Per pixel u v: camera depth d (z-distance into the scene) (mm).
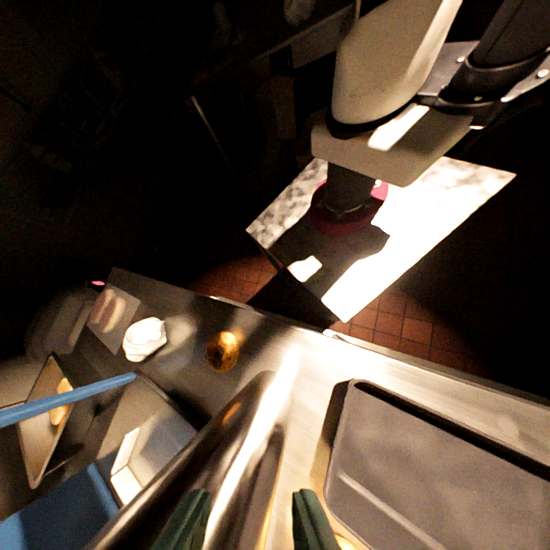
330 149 196
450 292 847
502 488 146
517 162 883
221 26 775
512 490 144
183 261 1833
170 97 2021
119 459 277
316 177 391
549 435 146
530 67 108
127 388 348
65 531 234
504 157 912
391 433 184
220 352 308
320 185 327
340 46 131
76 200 1154
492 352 733
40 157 1197
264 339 280
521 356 697
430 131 136
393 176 163
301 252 351
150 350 341
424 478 165
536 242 772
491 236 843
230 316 322
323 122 189
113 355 442
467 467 157
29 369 686
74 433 369
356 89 140
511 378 692
